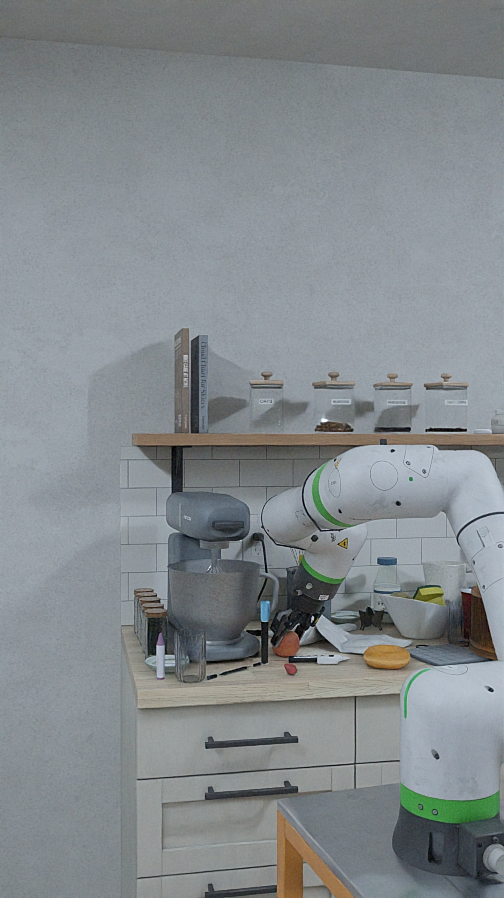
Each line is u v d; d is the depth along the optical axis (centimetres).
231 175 242.9
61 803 236.7
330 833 129.2
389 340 252.4
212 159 241.9
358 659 202.3
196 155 241.0
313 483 156.8
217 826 184.5
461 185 255.8
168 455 239.8
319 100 247.4
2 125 231.2
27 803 235.0
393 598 220.2
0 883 234.0
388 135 251.4
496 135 257.7
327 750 188.0
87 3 212.8
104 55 235.9
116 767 239.4
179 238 240.5
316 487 154.8
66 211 234.6
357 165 249.8
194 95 240.7
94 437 236.9
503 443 235.7
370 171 250.5
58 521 235.4
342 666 196.2
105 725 238.6
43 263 233.7
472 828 115.2
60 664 236.1
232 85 242.6
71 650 236.6
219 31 227.5
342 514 149.9
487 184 257.4
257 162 244.3
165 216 239.6
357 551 189.7
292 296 246.7
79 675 237.1
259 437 222.9
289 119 245.8
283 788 182.0
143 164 238.3
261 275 245.0
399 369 253.1
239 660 201.3
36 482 234.2
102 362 237.0
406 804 122.0
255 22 222.5
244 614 201.5
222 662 199.6
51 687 235.8
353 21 222.0
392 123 251.6
